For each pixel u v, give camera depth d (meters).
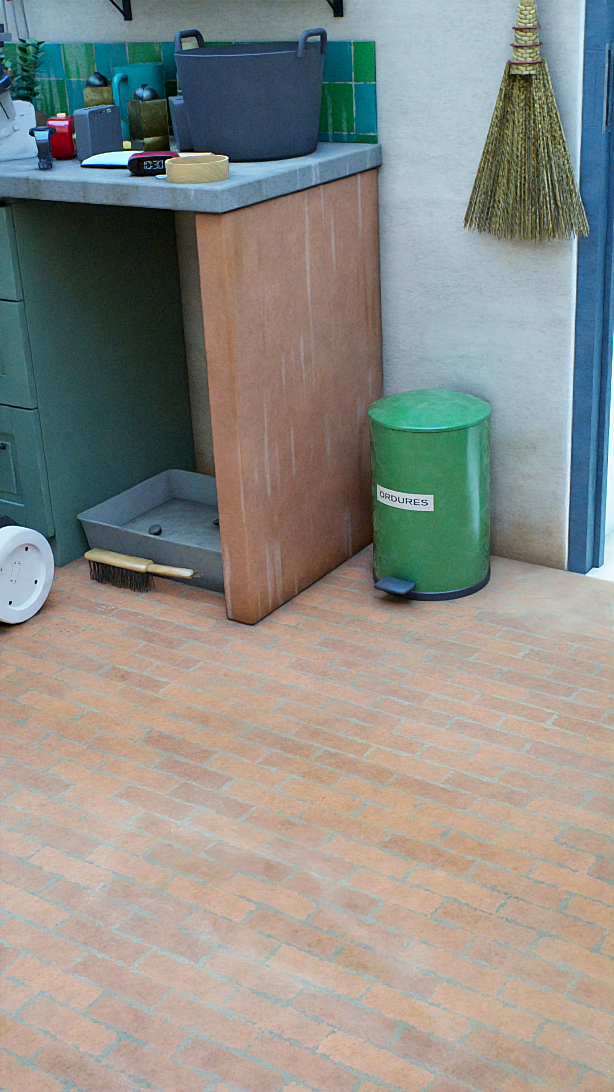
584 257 2.683
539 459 2.903
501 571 2.980
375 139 2.835
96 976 1.865
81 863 2.098
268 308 2.630
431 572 2.839
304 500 2.868
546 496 2.926
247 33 2.924
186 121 2.838
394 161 2.839
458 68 2.687
